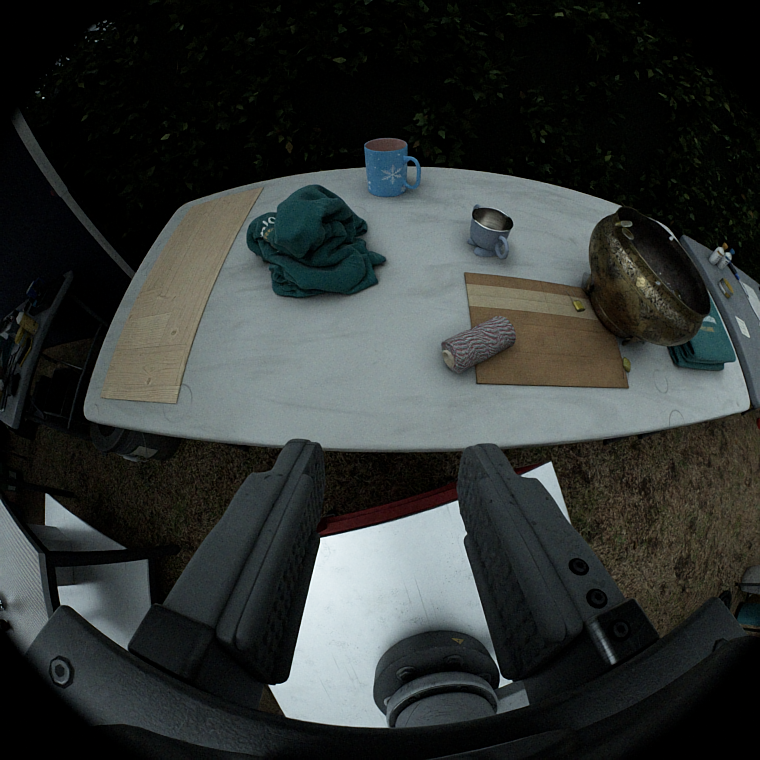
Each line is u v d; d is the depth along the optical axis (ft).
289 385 1.294
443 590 0.923
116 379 1.346
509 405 1.218
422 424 1.202
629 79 0.981
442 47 1.289
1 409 1.281
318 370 1.318
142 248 3.532
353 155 2.539
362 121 2.263
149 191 2.173
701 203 1.927
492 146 2.443
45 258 1.959
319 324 1.419
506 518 0.178
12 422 1.230
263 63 1.359
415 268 1.549
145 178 2.071
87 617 1.572
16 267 1.717
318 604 0.908
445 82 1.592
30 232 1.390
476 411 1.214
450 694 0.480
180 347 1.405
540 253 1.604
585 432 1.143
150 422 1.234
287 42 1.179
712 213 1.939
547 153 2.256
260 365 1.341
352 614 0.890
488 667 0.647
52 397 2.717
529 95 1.709
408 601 0.910
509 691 0.510
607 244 0.979
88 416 1.254
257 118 1.948
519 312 1.398
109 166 1.767
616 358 1.274
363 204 1.833
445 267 1.548
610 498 3.058
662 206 2.395
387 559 0.988
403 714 0.442
